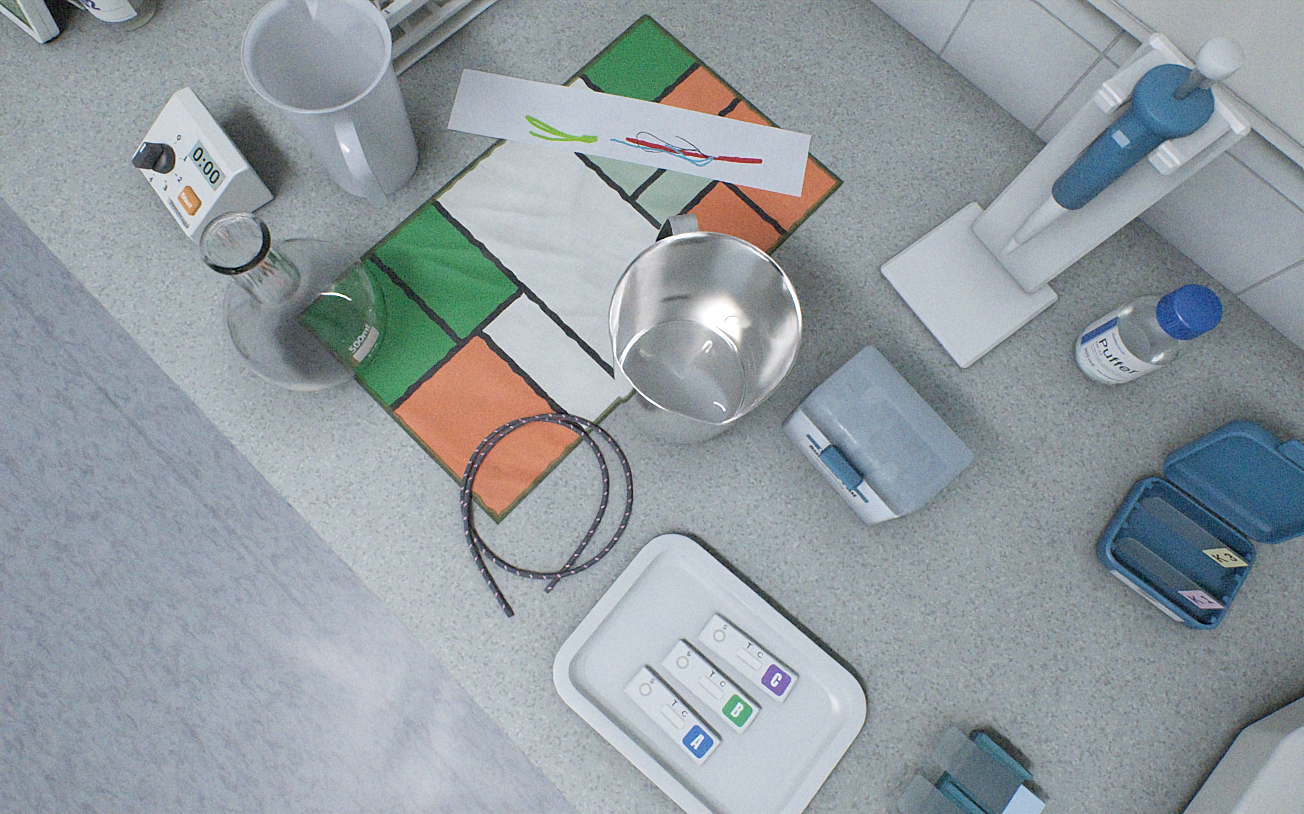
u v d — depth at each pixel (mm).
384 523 591
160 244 636
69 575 1434
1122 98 422
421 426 608
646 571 583
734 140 676
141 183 648
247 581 1442
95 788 1354
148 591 1432
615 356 484
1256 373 644
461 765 1383
